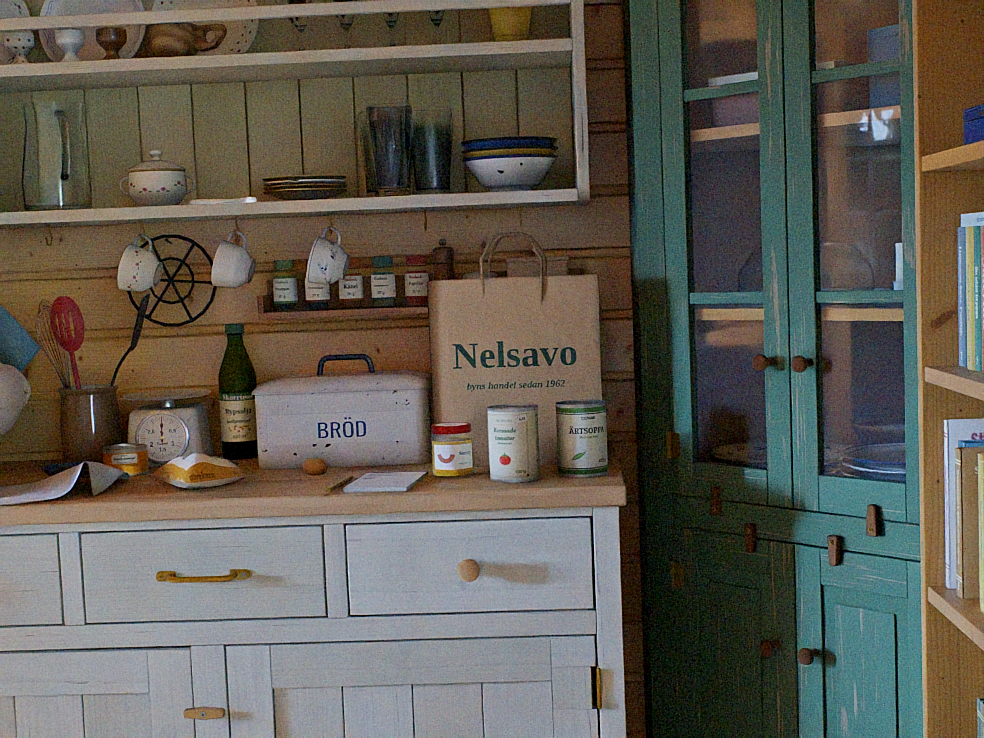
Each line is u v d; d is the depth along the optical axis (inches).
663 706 90.91
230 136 97.01
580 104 87.89
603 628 80.02
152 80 94.15
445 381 87.49
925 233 70.67
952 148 70.27
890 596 77.92
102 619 81.14
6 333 98.45
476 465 87.88
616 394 98.03
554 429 87.21
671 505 88.96
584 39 87.57
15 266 98.95
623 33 95.93
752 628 85.05
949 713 72.67
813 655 80.74
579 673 80.29
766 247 81.81
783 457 82.19
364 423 90.07
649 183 88.02
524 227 97.31
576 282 86.39
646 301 89.04
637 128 88.37
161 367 99.14
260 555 80.45
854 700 80.07
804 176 79.47
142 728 81.87
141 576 80.83
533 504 78.98
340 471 88.44
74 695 81.87
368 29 96.03
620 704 80.35
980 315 66.89
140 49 96.76
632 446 98.28
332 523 80.14
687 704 89.32
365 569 80.28
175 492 82.63
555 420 87.15
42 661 81.49
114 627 81.15
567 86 95.82
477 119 96.25
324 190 91.06
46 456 100.01
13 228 98.00
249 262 91.80
